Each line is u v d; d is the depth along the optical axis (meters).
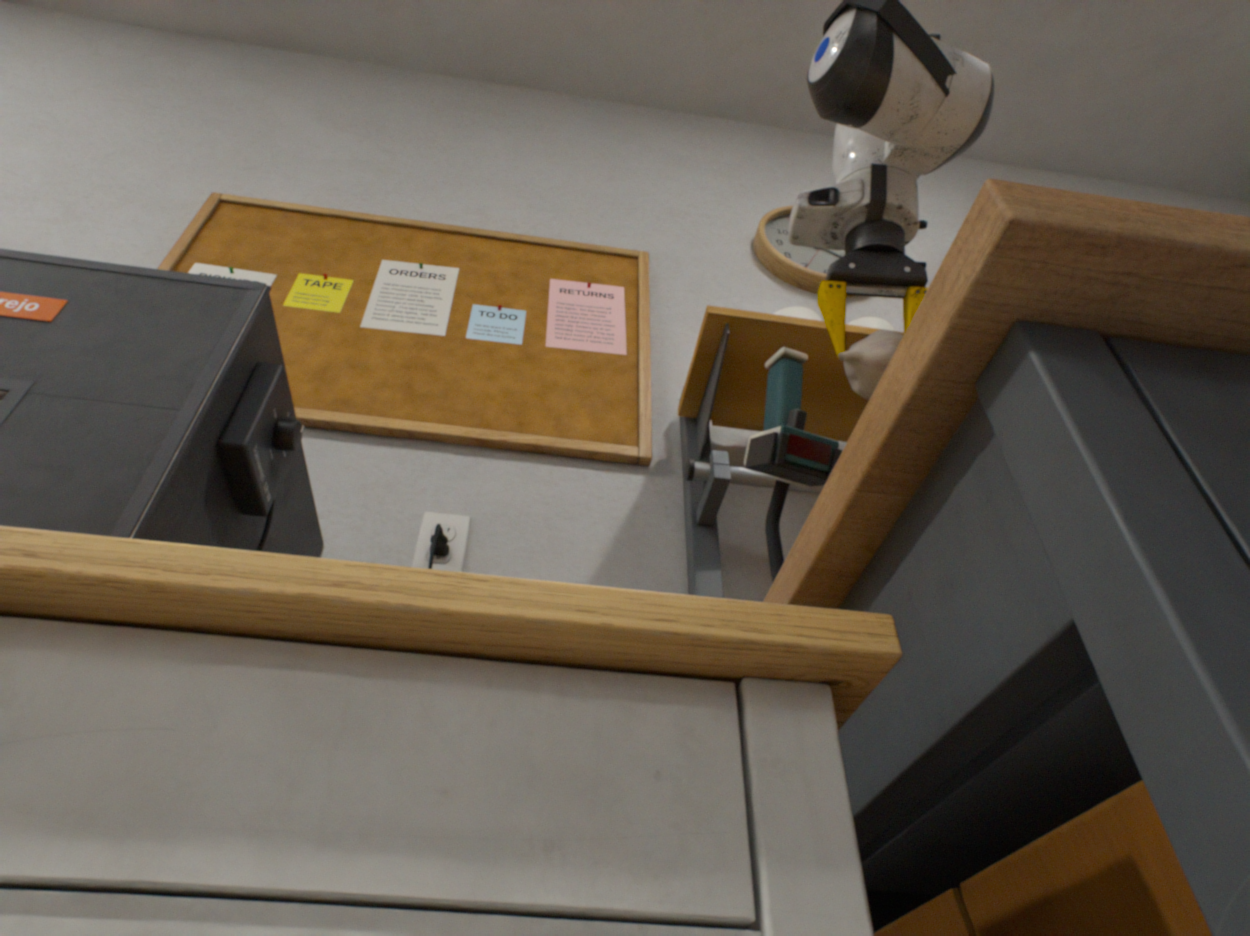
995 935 0.440
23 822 0.297
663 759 0.349
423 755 0.334
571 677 0.368
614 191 1.855
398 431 1.234
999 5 1.987
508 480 1.221
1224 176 2.311
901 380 0.435
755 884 0.326
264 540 0.774
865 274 0.782
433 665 0.362
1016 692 0.380
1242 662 0.263
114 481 0.569
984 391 0.405
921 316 0.419
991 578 0.392
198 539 0.655
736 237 1.797
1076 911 0.383
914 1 1.983
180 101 1.842
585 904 0.306
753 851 0.333
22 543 0.337
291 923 0.291
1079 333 0.384
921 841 0.592
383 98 2.000
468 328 1.423
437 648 0.368
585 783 0.337
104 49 1.954
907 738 0.458
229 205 1.572
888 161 0.799
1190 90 2.133
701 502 1.122
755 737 0.360
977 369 0.410
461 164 1.836
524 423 1.287
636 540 1.180
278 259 1.479
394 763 0.330
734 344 1.169
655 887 0.313
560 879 0.310
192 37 2.070
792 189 1.992
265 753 0.325
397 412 1.263
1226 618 0.275
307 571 0.348
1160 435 0.339
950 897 0.481
